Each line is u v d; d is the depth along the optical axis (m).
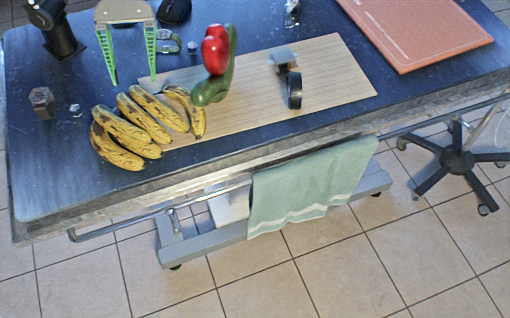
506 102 1.991
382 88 1.018
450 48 1.072
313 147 0.972
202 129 0.909
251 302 1.481
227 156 0.915
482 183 1.750
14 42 1.101
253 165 0.941
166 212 0.881
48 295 1.488
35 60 1.063
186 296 1.491
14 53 1.078
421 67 1.057
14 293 1.488
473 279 1.530
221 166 0.945
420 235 1.622
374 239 1.612
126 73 1.040
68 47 1.054
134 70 1.046
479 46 1.089
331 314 1.461
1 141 1.850
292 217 1.160
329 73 1.039
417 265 1.558
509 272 1.543
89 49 1.085
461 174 1.678
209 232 1.504
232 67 0.979
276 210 1.061
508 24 2.303
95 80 1.027
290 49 1.044
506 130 1.901
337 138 0.983
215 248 1.504
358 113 0.978
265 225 1.134
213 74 0.928
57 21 0.998
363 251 1.585
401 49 1.069
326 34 1.122
